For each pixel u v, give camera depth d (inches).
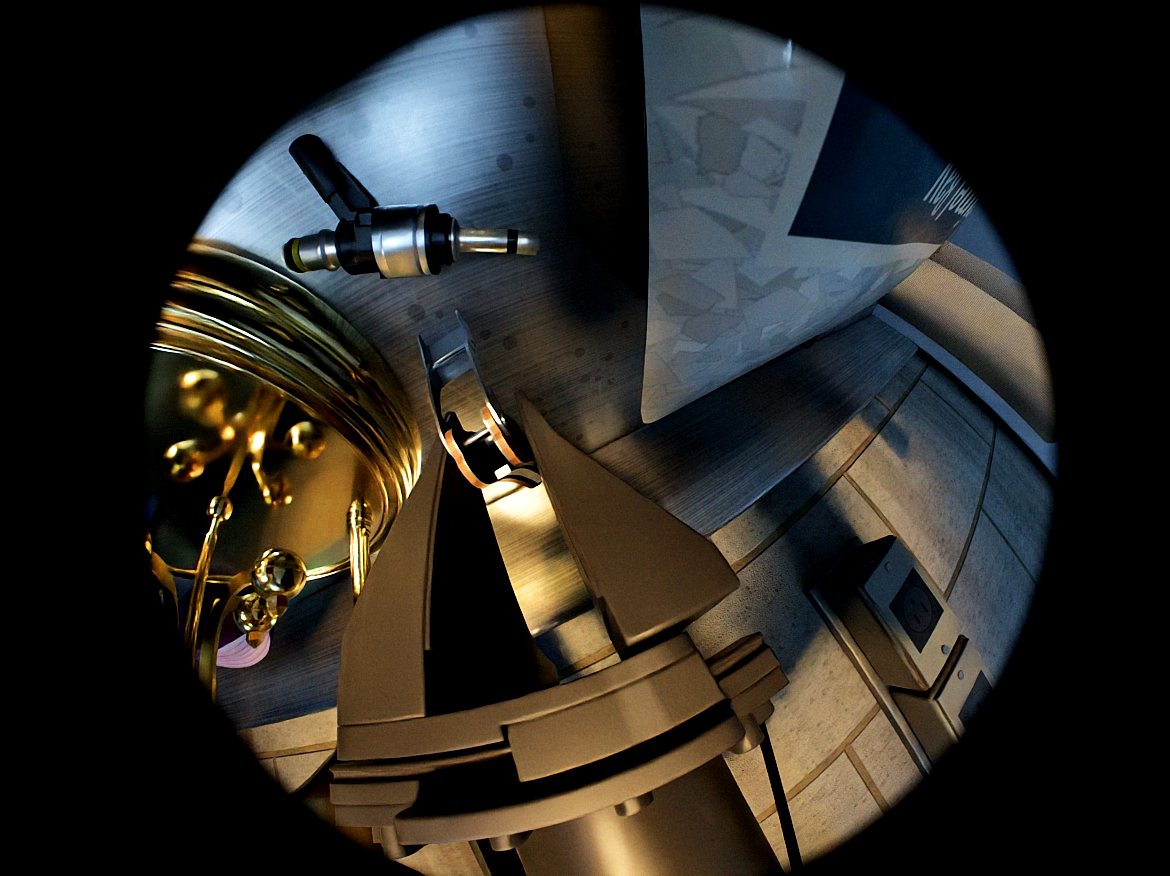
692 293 2.31
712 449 7.43
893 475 9.18
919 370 13.06
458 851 3.34
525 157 2.08
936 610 4.23
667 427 8.02
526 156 2.07
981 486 7.65
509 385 4.71
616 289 4.19
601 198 2.84
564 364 4.98
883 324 11.14
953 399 11.22
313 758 4.42
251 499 2.15
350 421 2.45
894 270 2.33
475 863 3.14
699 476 7.01
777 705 5.63
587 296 4.06
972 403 10.81
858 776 3.51
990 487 7.45
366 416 2.64
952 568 6.25
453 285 2.93
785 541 8.58
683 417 8.18
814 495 9.37
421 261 1.99
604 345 5.08
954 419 10.31
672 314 2.60
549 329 4.23
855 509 8.72
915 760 2.98
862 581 5.47
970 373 10.22
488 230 2.19
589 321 4.48
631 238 3.51
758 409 8.10
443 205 2.12
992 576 5.32
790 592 7.57
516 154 2.01
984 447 8.80
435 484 2.13
